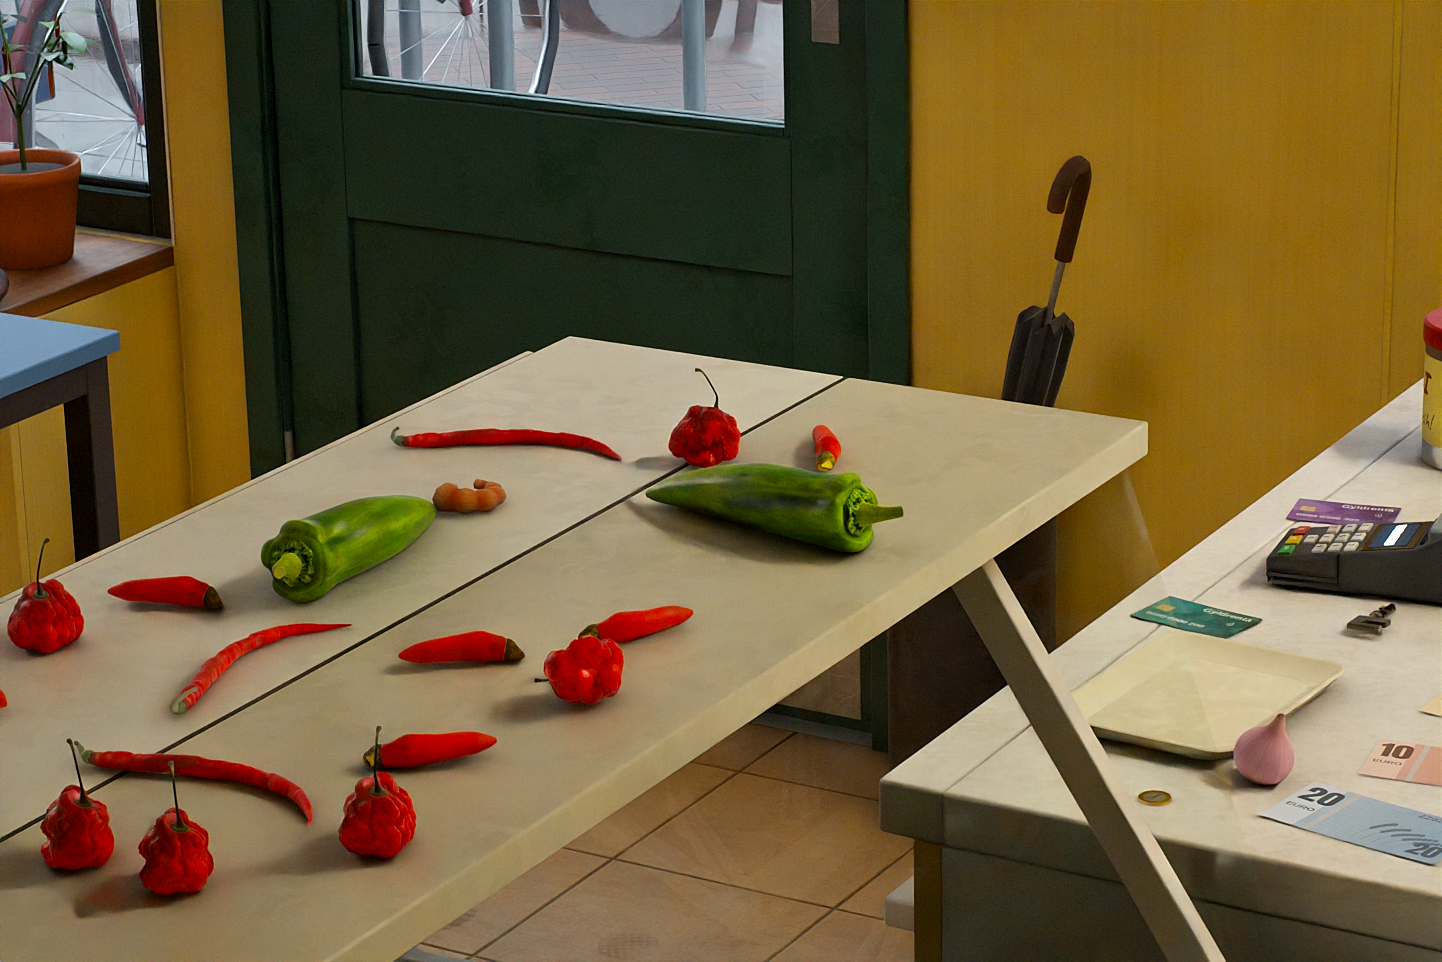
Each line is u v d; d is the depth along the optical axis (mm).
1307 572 2966
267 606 2139
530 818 1847
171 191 5431
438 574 2183
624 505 2292
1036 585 4697
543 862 4744
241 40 5276
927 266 4828
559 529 2253
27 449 5236
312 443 5442
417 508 2218
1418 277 4490
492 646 2041
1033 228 4735
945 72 4738
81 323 5299
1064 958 2599
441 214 5214
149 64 5420
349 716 1979
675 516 2271
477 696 2001
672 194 5011
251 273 5382
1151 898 2373
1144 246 4663
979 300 4803
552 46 8293
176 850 1755
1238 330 4629
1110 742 2690
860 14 4790
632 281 5096
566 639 2079
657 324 5094
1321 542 2988
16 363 3743
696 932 4541
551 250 5149
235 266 5409
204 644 2084
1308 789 2599
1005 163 4730
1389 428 3362
